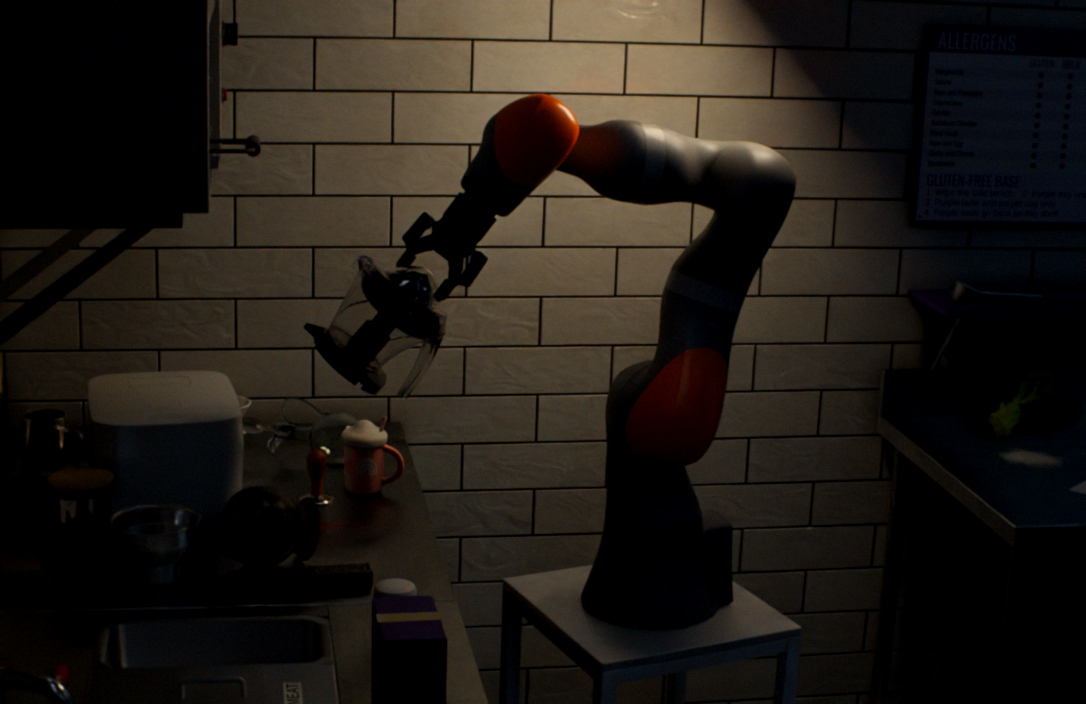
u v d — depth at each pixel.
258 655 2.436
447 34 3.229
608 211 3.372
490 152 2.664
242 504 2.576
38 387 3.278
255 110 3.207
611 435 2.920
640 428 2.810
